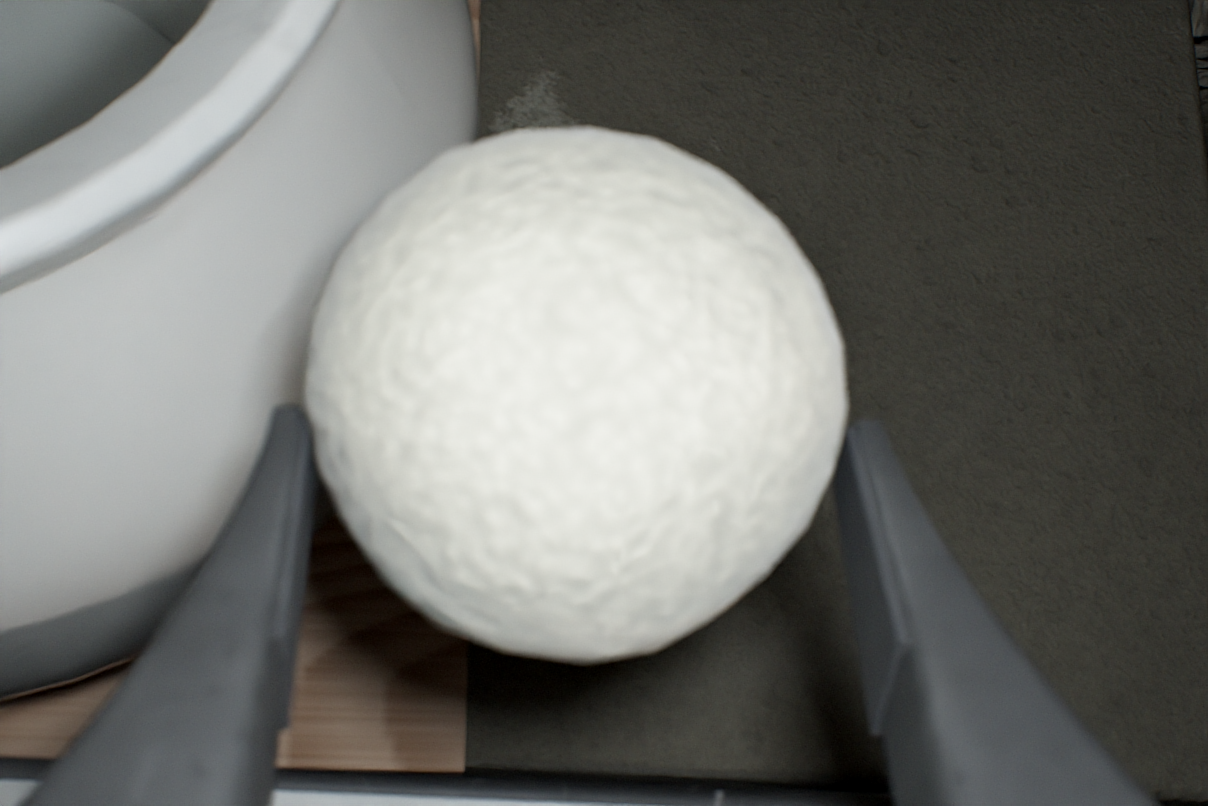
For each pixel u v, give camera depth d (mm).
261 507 199
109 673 482
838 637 539
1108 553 565
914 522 205
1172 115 632
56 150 267
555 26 600
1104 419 582
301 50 273
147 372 304
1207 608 564
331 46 312
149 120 265
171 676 179
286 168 308
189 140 263
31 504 307
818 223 590
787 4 620
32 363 289
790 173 595
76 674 377
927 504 560
